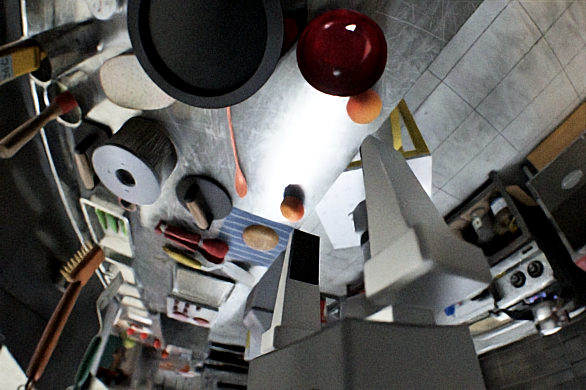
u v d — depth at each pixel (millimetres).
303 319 115
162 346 2081
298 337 106
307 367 51
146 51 183
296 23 230
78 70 295
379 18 321
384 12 315
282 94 392
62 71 220
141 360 1862
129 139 342
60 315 244
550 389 1302
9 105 215
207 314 1134
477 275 55
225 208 551
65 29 207
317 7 305
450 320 1595
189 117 400
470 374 53
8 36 168
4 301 256
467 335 63
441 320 1658
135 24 159
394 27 331
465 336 62
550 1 942
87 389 623
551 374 1355
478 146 1598
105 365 1463
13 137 191
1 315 244
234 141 440
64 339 507
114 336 1676
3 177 238
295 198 530
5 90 198
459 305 1589
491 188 1722
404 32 336
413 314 59
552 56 1153
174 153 435
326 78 344
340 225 878
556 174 1383
